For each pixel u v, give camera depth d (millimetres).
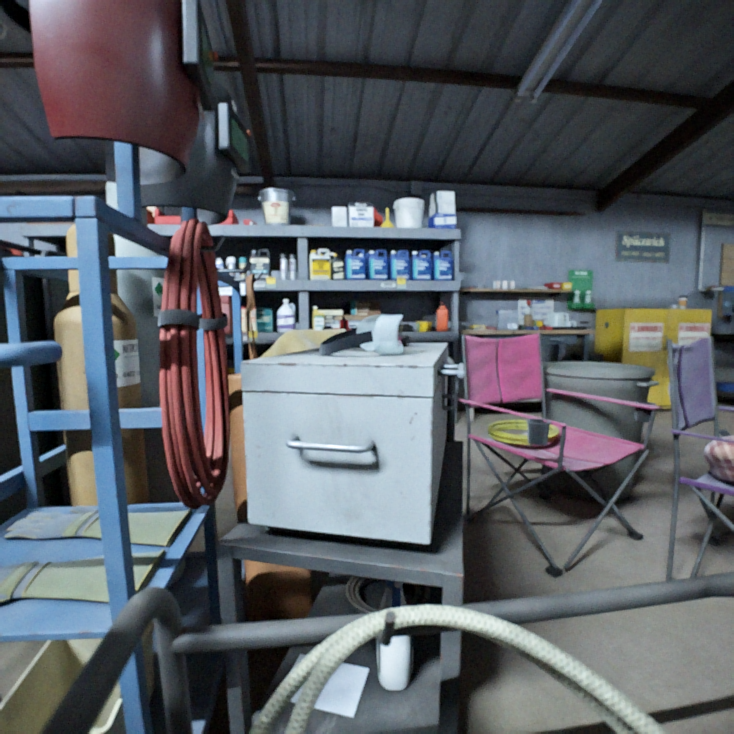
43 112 3146
